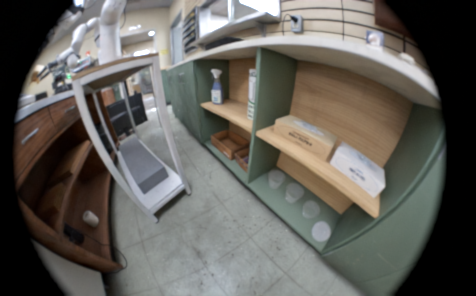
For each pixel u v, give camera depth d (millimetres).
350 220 364
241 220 717
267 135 552
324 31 301
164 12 1436
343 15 161
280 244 571
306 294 293
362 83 283
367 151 360
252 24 536
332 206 599
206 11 889
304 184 766
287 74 506
